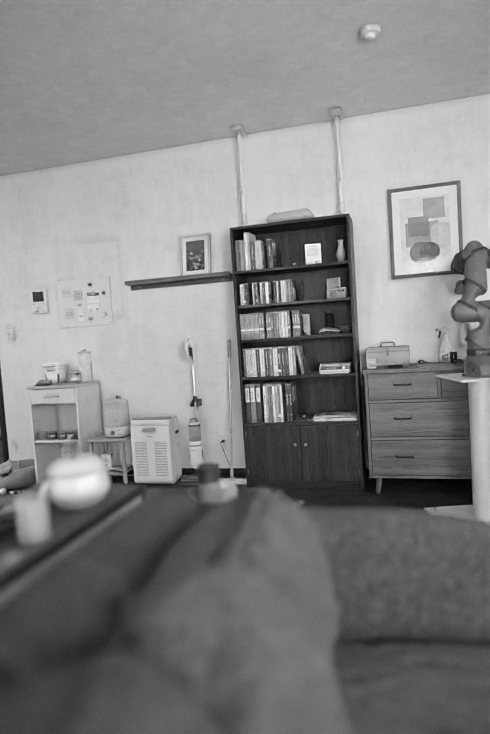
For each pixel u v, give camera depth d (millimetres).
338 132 3646
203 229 4091
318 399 3943
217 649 623
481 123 3530
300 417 3911
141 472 4095
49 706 384
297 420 3776
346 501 3405
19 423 4671
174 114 3498
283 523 960
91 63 2785
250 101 3377
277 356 3737
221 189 4029
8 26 2414
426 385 3352
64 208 4389
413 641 1136
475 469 2881
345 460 3634
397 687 968
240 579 721
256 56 2826
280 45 2732
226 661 620
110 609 805
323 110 3595
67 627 724
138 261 4253
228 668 611
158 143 4004
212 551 817
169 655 616
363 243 3788
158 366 4280
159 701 490
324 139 3802
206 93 3223
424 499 3344
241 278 3886
